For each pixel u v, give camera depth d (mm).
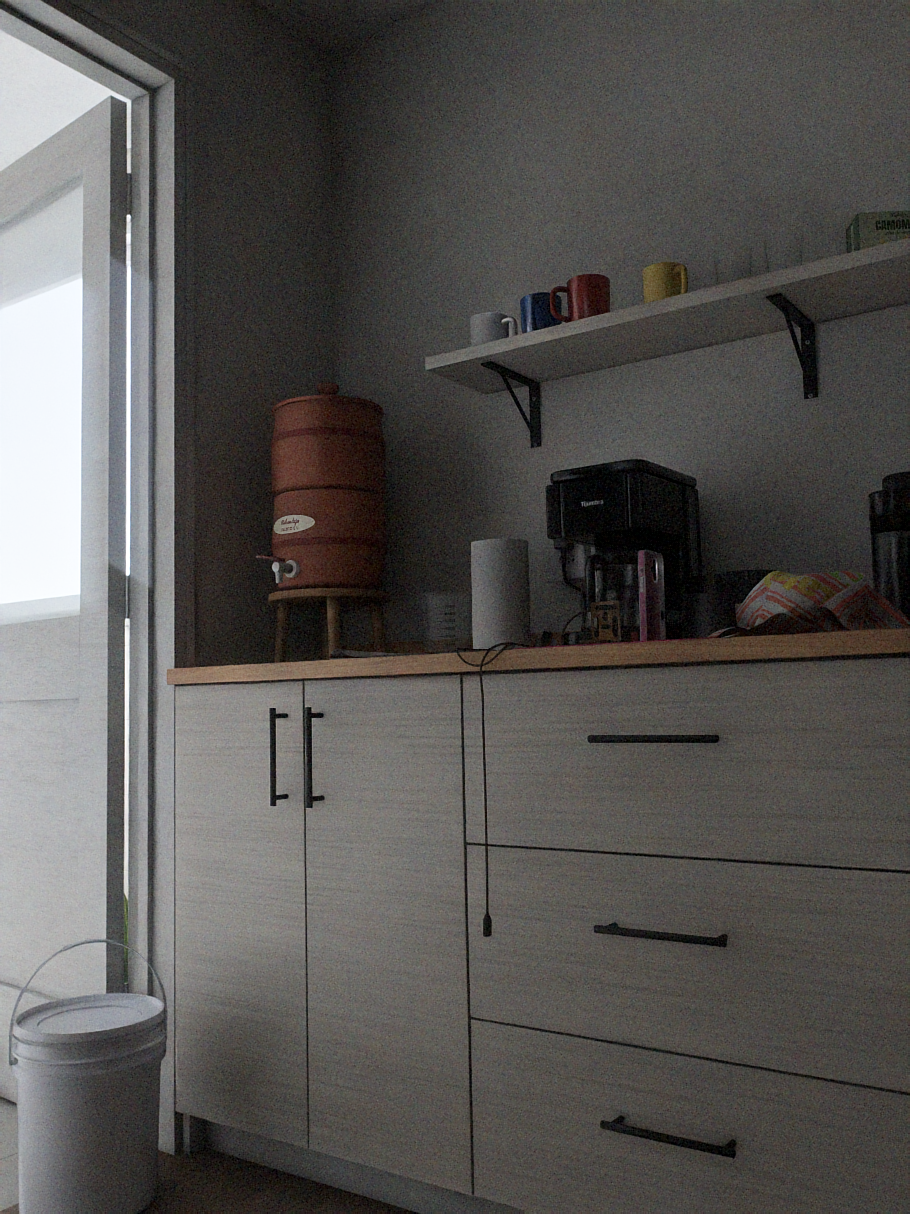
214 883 1981
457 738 1695
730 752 1443
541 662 1593
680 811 1479
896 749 1325
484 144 2348
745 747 1432
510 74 2319
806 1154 1358
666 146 2100
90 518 2198
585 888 1554
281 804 1898
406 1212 1760
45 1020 1859
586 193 2196
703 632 1679
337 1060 1794
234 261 2312
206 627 2177
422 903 1714
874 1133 1314
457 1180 1648
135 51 2108
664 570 1885
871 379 1854
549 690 1606
